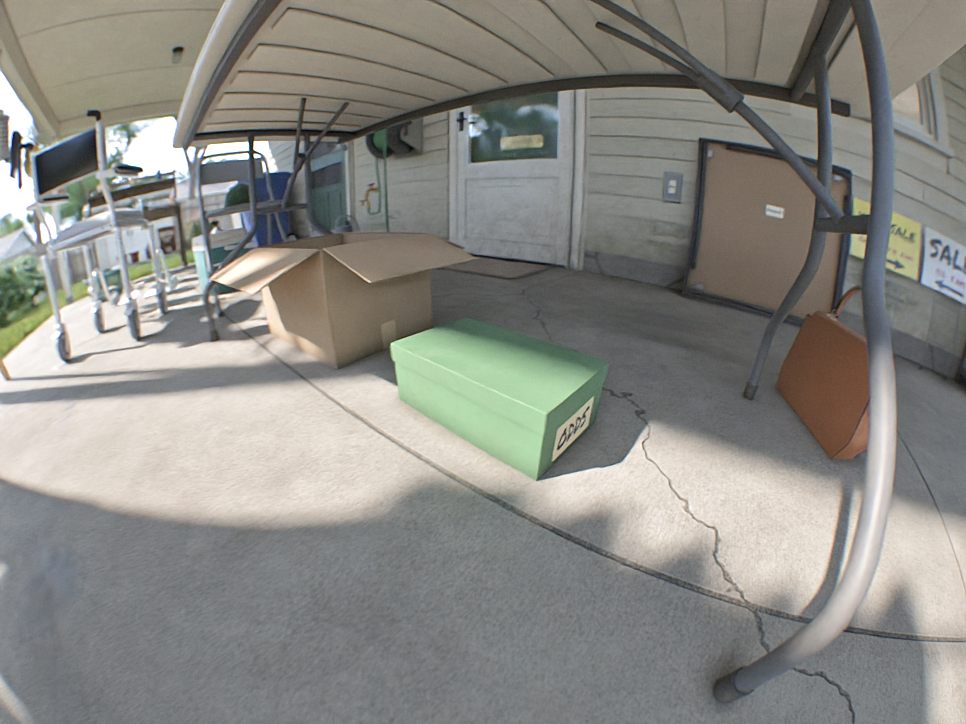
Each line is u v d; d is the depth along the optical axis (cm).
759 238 121.9
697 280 145.5
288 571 29.4
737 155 117.8
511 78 65.4
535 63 54.7
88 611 13.0
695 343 93.3
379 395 65.7
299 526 35.6
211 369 73.3
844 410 40.1
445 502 41.6
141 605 18.3
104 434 42.5
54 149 39.7
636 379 72.5
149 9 72.9
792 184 104.5
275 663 19.1
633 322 109.6
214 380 68.1
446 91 73.3
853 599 8.4
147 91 185.6
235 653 18.6
